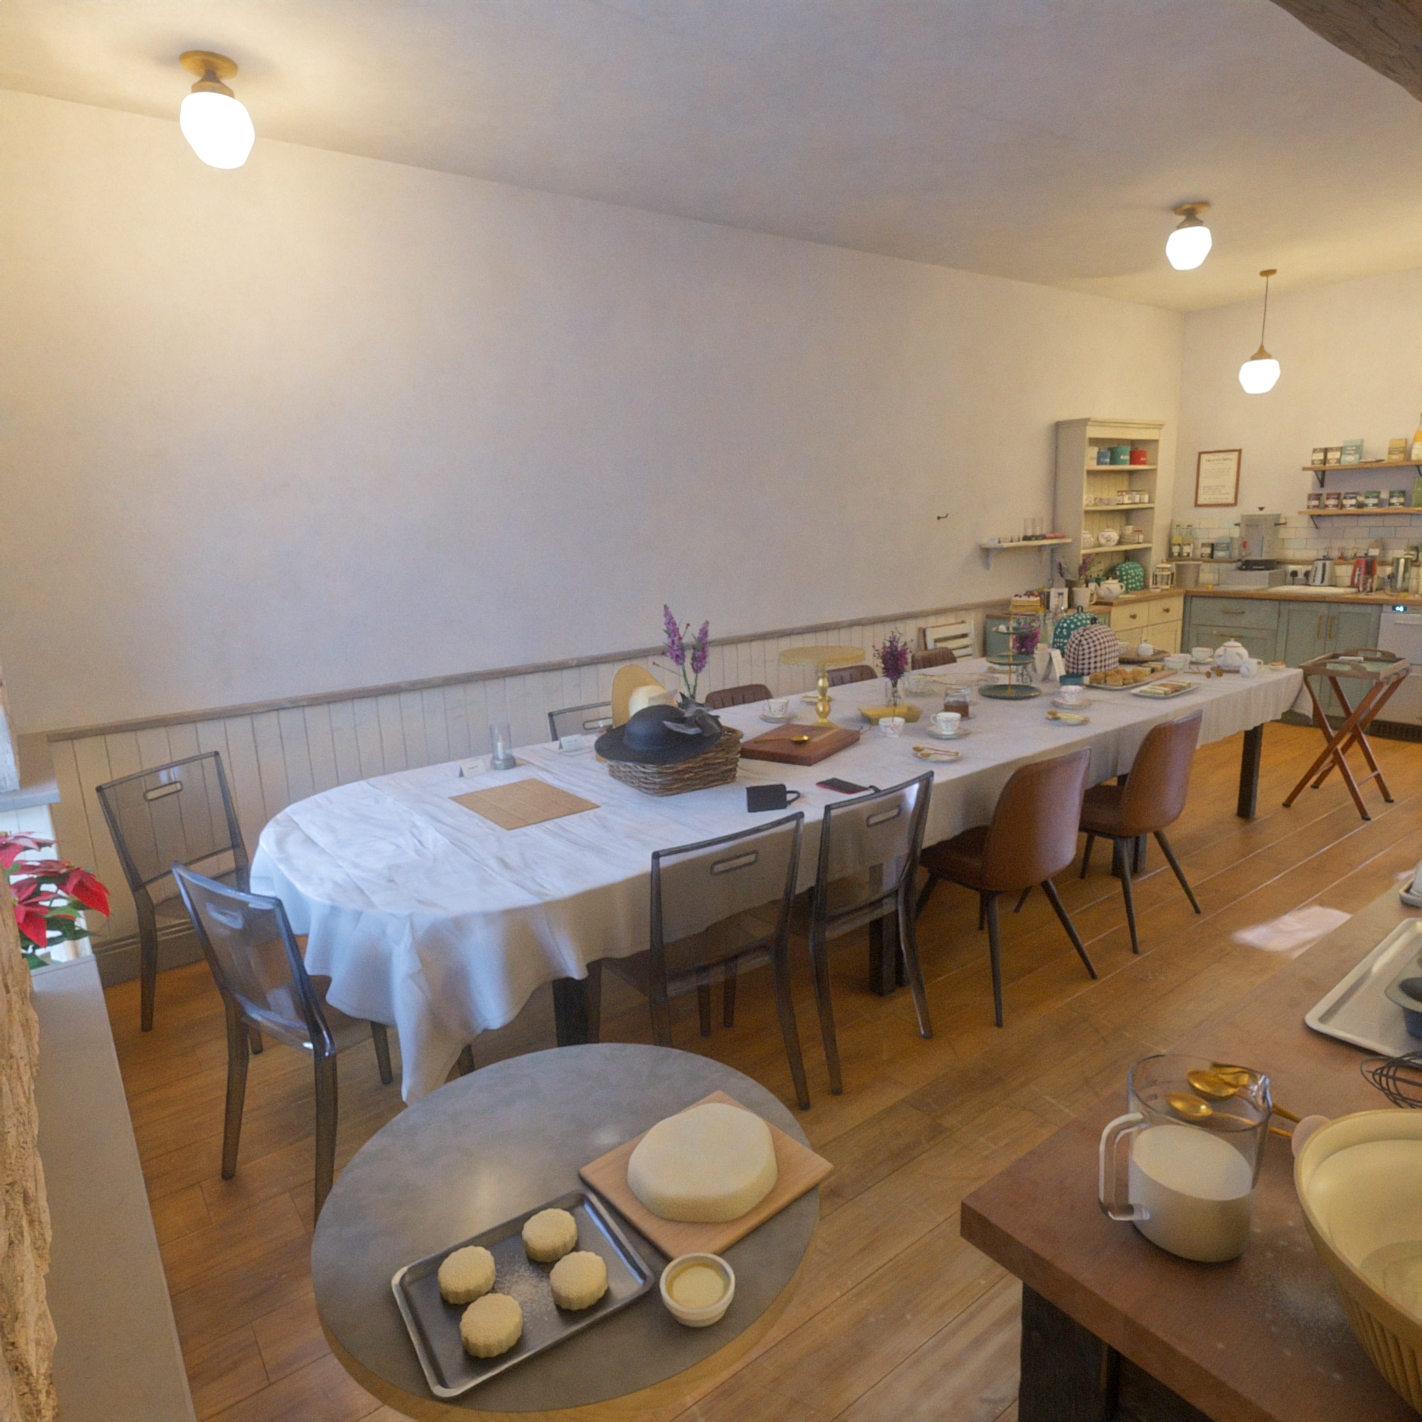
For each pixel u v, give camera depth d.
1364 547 6.404
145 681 3.318
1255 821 4.543
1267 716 4.224
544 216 3.946
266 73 2.823
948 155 3.706
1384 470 6.248
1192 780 5.234
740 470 4.775
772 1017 2.957
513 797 2.837
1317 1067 1.039
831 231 4.662
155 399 3.209
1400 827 4.387
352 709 3.728
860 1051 2.754
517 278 3.916
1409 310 6.002
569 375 4.124
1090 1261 0.787
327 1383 1.753
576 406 4.167
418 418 3.756
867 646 5.477
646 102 3.124
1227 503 7.062
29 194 2.927
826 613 5.296
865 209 4.338
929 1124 2.418
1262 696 4.169
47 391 3.028
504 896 2.100
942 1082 2.591
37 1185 0.867
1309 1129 0.867
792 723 3.515
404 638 3.857
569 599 4.292
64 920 1.756
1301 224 4.866
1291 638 6.293
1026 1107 2.470
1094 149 3.704
